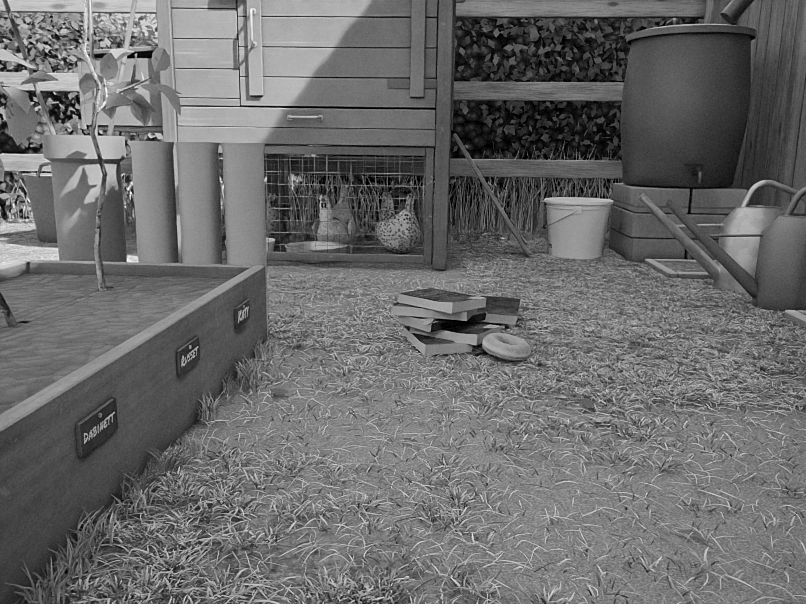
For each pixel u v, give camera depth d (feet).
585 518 3.023
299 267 9.155
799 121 9.053
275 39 8.600
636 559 2.728
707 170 9.458
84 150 5.409
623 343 5.764
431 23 8.453
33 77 3.563
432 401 4.386
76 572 2.549
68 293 4.668
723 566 2.693
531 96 11.584
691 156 9.399
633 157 9.869
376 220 13.508
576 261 9.740
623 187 10.285
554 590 2.458
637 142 9.746
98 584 2.455
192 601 2.443
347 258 9.078
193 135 8.877
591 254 9.985
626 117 9.898
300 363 4.969
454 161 11.863
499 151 13.881
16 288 4.803
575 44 13.570
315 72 8.646
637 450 3.715
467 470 3.455
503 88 11.587
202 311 4.021
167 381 3.547
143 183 5.509
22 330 3.739
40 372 3.062
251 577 2.523
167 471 3.316
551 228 10.122
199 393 4.008
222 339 4.388
